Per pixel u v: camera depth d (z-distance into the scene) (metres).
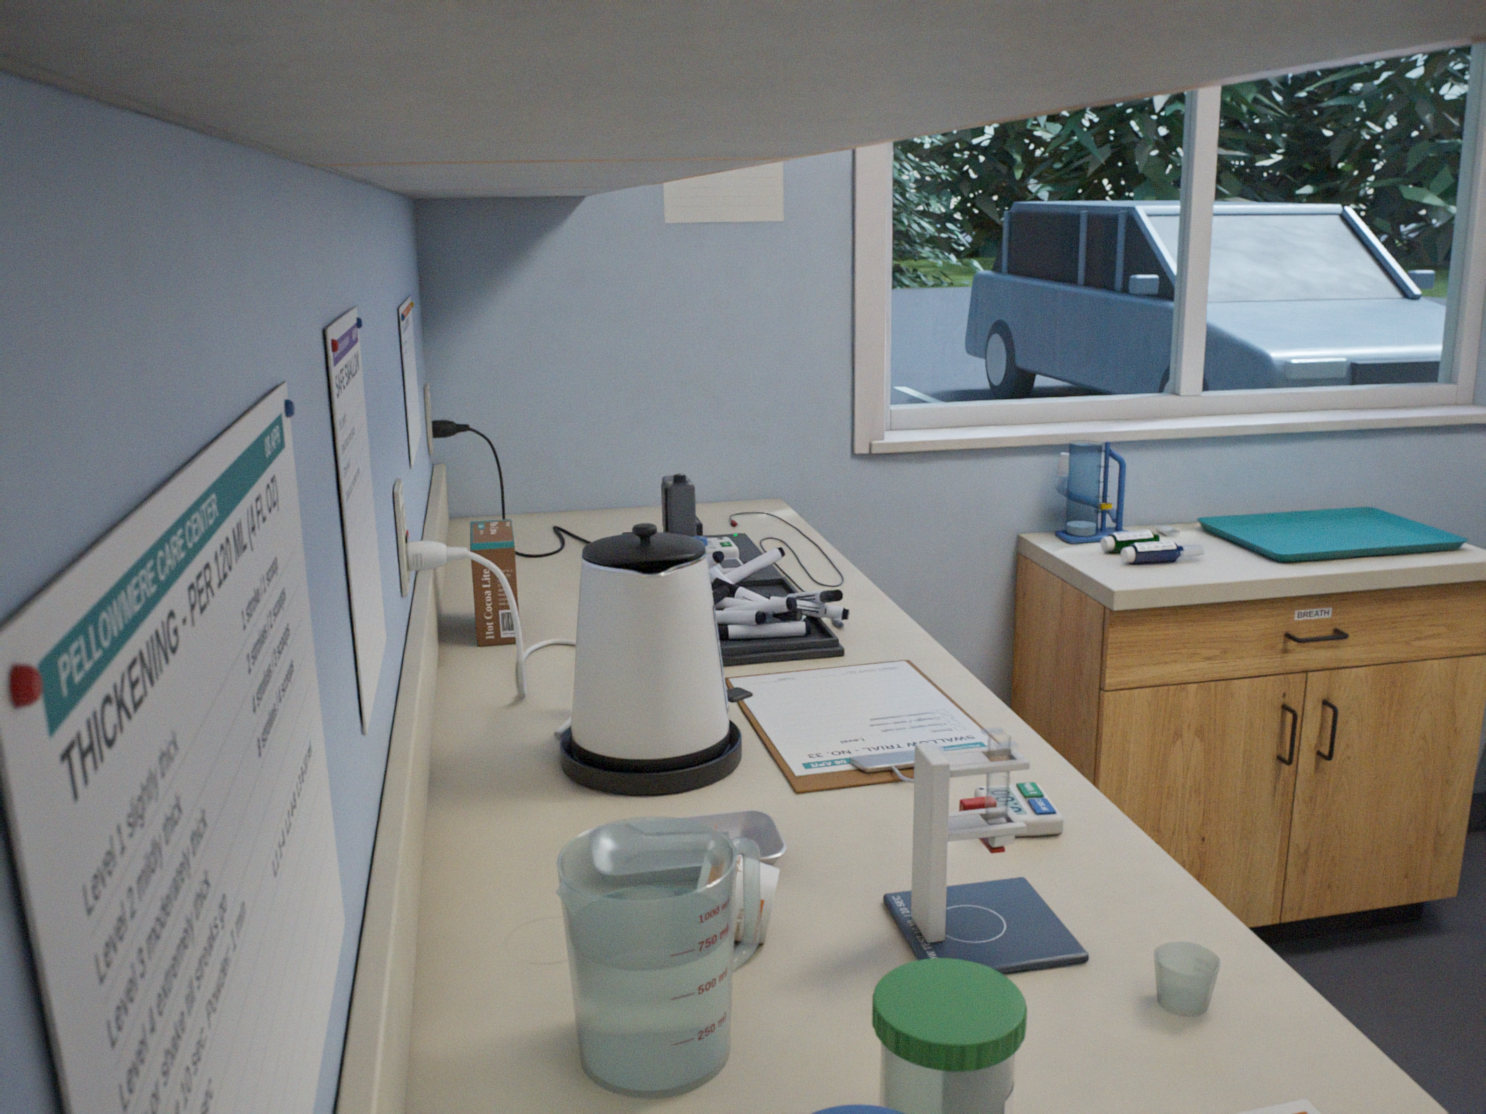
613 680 1.213
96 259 0.342
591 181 1.330
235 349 0.532
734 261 2.348
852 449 2.480
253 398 0.567
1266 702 2.332
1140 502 2.629
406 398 1.625
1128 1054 0.830
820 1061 0.830
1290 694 2.338
